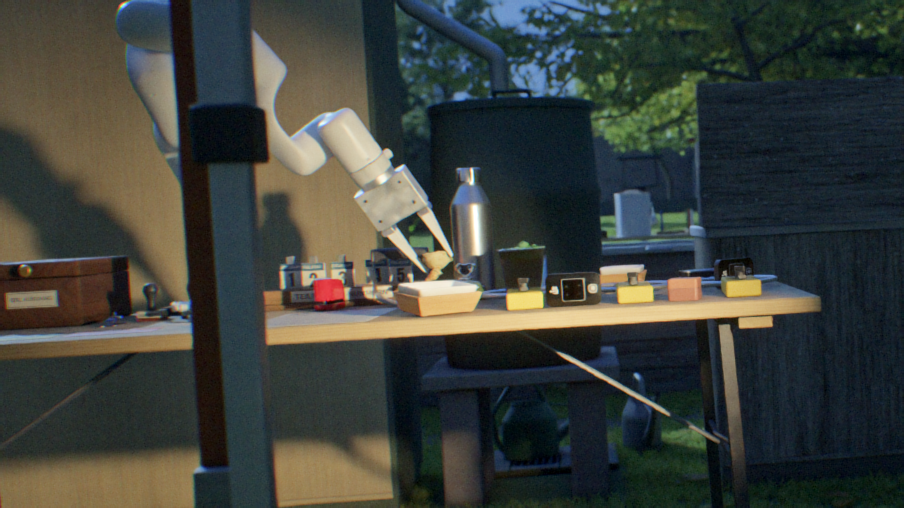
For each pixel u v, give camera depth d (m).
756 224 3.949
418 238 48.335
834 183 3.974
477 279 2.562
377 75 3.898
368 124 3.814
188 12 1.090
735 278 2.295
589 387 3.926
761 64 13.559
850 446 4.036
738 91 3.926
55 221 3.717
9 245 3.704
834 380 4.021
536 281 2.409
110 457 3.762
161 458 3.780
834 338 4.016
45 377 3.731
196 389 1.104
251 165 1.058
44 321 2.313
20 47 3.686
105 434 3.758
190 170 1.096
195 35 1.031
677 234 8.280
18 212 3.703
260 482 1.056
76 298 2.318
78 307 2.319
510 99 3.861
